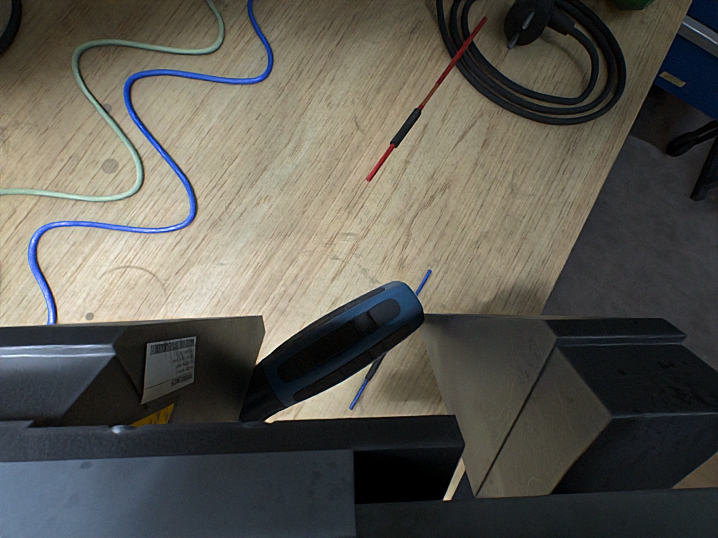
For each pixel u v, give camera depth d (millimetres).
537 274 265
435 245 261
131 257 241
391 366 247
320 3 280
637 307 1105
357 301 139
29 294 232
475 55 281
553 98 278
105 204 244
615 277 1112
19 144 244
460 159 272
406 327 133
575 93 289
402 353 248
